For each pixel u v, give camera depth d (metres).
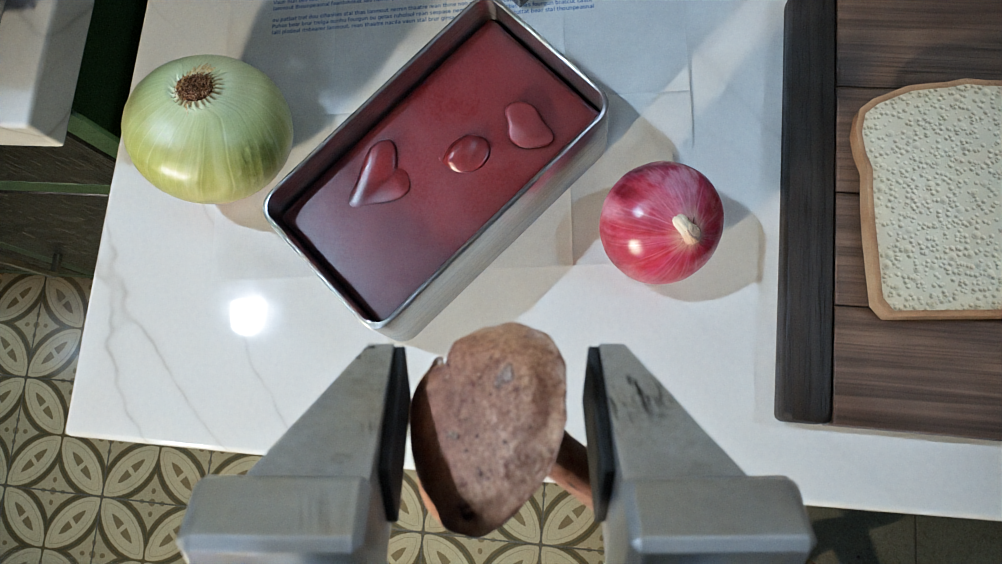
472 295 0.440
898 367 0.382
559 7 0.470
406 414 0.139
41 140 0.527
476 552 1.272
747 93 0.444
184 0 0.507
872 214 0.387
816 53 0.421
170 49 0.500
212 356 0.452
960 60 0.410
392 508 0.125
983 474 0.386
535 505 1.276
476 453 0.123
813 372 0.386
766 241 0.425
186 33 0.501
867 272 0.391
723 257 0.426
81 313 1.454
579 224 0.439
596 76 0.457
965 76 0.408
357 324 0.445
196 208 0.473
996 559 1.172
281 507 0.102
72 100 0.544
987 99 0.392
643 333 0.423
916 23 0.418
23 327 1.464
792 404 0.384
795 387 0.386
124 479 1.375
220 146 0.402
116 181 0.484
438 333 0.437
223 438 0.440
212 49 0.496
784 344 0.393
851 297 0.392
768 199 0.430
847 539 1.205
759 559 0.100
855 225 0.399
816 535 1.212
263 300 0.455
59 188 0.767
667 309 0.424
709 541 0.099
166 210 0.476
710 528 0.100
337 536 0.099
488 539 1.274
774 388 0.408
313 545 0.099
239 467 1.353
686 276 0.394
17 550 1.372
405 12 0.482
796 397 0.385
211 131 0.400
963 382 0.376
